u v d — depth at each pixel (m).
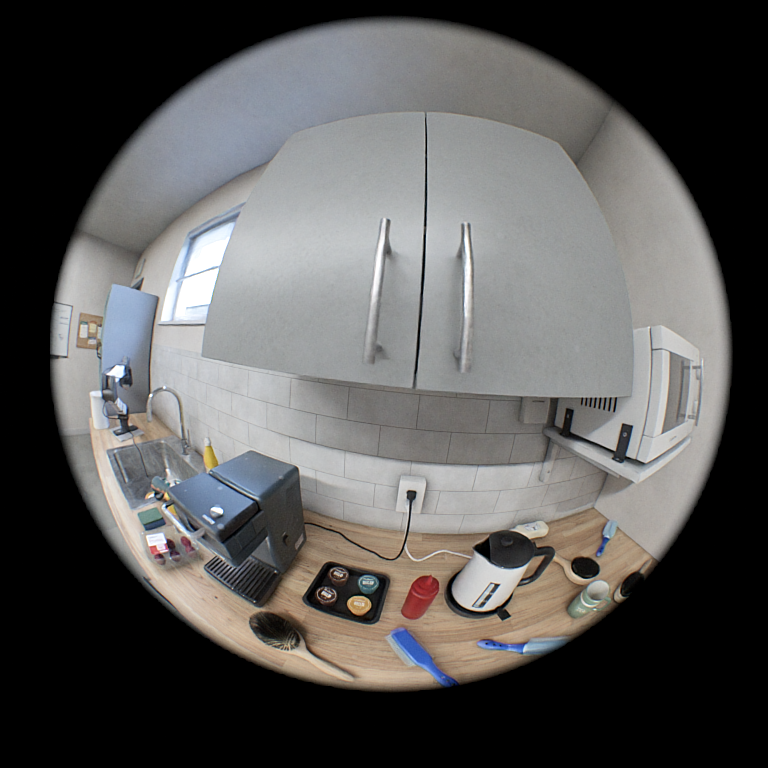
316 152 0.278
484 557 0.222
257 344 0.254
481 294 0.220
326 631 0.104
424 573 0.319
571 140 0.307
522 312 0.212
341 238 0.248
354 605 0.183
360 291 0.239
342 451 0.546
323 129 0.290
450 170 0.236
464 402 0.513
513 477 0.474
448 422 0.515
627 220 0.296
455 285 0.224
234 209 0.745
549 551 0.187
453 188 0.233
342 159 0.265
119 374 0.364
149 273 0.913
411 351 0.226
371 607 0.197
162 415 0.711
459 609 0.171
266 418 0.586
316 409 0.564
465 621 0.134
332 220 0.253
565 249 0.205
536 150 0.216
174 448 0.555
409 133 0.253
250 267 0.268
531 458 0.471
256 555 0.243
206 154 0.449
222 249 0.775
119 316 0.455
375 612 0.181
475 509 0.481
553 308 0.206
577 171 0.200
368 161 0.256
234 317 0.265
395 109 0.468
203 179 0.647
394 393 0.538
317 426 0.560
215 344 0.269
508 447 0.486
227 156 0.556
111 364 0.406
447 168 0.237
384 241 0.194
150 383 0.756
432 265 0.229
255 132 0.465
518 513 0.456
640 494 0.185
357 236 0.245
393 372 0.227
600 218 0.193
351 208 0.250
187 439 0.598
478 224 0.225
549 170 0.211
